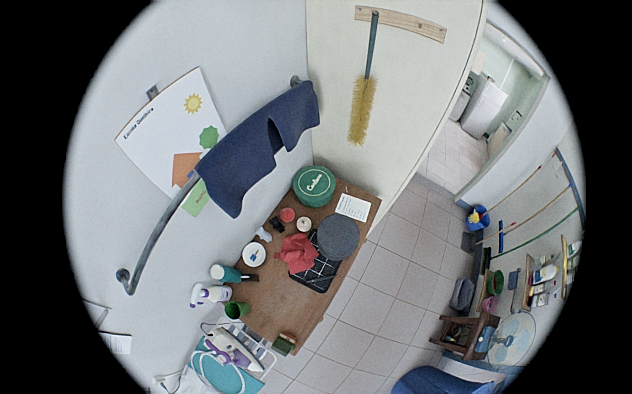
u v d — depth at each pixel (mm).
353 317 1185
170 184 247
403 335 1055
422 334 1031
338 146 731
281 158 633
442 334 886
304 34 343
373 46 281
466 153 2269
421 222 1624
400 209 1703
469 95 2080
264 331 489
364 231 709
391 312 1188
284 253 649
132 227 170
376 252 1481
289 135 451
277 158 608
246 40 224
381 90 421
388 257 1453
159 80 123
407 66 313
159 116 162
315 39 355
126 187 143
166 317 273
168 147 211
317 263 639
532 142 519
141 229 196
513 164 831
